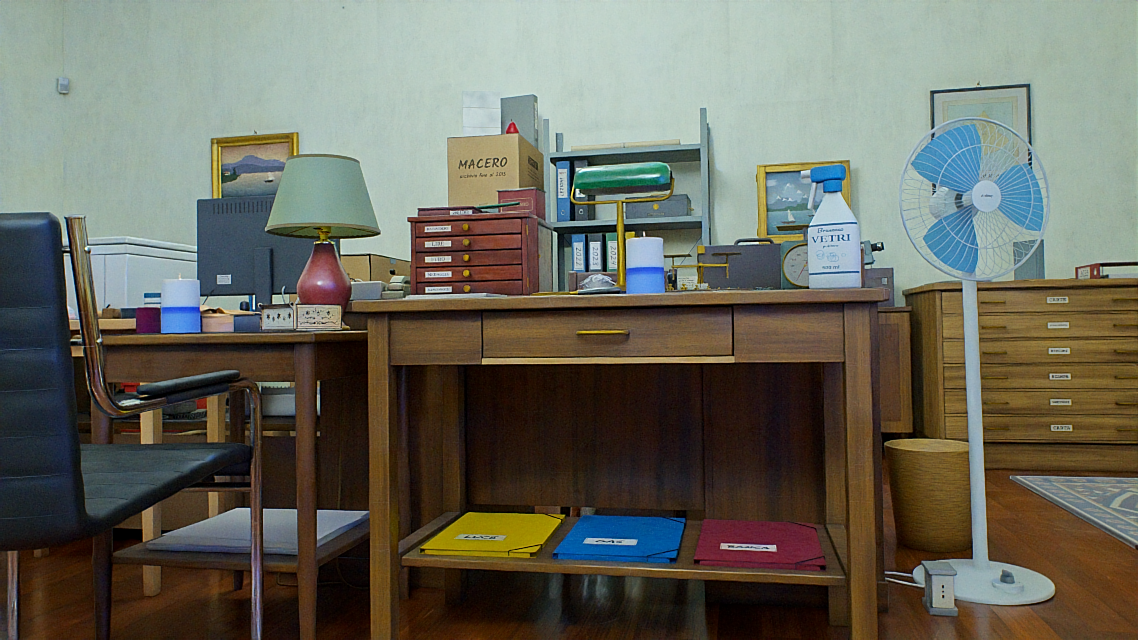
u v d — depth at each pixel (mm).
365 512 2011
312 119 5250
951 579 1881
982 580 2037
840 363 1839
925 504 2407
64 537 1076
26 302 1029
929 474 2394
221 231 2727
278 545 1711
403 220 5107
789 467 1968
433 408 2158
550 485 2101
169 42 5479
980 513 2091
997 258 4400
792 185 4580
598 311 1545
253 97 5341
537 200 1936
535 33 4957
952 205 2118
